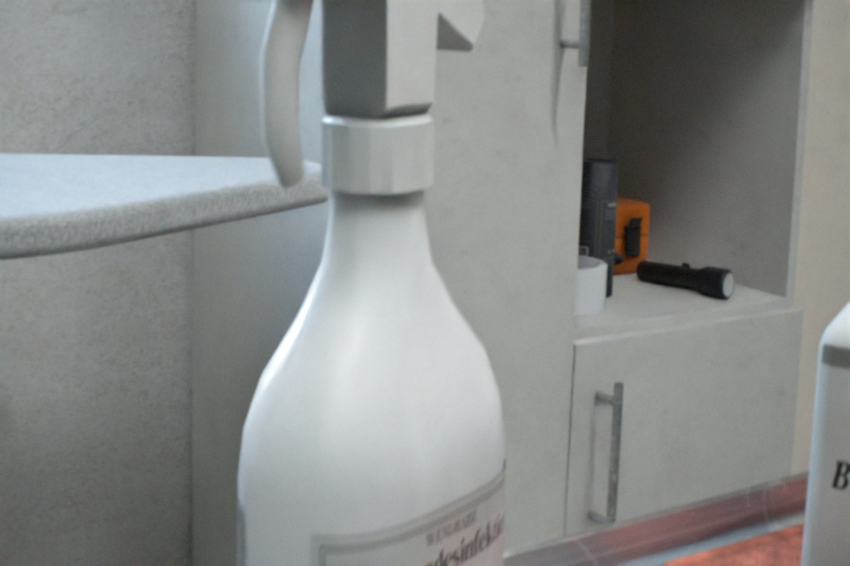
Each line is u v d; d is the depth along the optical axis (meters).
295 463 0.386
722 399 1.861
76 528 1.824
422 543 0.399
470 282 1.589
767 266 1.966
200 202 1.259
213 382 1.822
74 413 1.801
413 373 0.398
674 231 2.117
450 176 1.553
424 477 0.398
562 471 1.711
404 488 0.392
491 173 1.585
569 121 1.641
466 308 1.591
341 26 0.399
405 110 0.403
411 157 0.399
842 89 2.282
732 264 2.022
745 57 1.978
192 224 1.254
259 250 1.696
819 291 2.316
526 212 1.622
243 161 1.452
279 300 1.661
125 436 1.847
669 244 2.128
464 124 1.554
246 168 1.405
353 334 0.394
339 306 0.399
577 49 1.633
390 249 0.401
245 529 0.402
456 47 0.429
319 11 1.549
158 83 1.806
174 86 1.820
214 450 1.832
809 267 2.292
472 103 1.556
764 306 1.915
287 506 0.388
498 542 0.435
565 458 1.711
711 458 1.865
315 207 1.579
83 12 1.734
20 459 1.766
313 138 1.574
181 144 1.837
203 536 1.876
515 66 1.584
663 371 1.788
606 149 2.232
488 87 1.566
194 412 1.877
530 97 1.602
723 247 2.035
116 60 1.769
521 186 1.612
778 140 1.936
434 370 0.405
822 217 2.295
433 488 0.401
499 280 1.613
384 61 0.392
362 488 0.385
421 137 0.401
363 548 0.386
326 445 0.384
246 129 1.707
